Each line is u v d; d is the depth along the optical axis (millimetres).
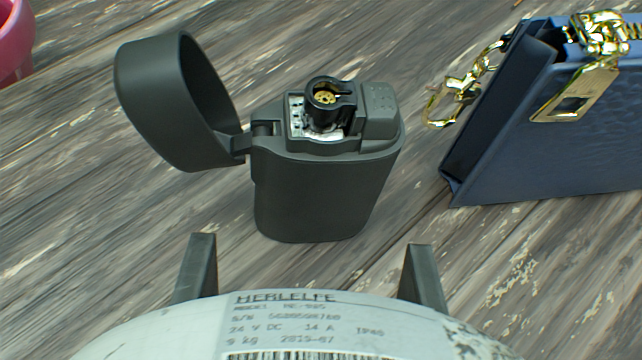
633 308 170
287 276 159
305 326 61
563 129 140
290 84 193
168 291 151
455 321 71
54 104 175
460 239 173
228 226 163
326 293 68
